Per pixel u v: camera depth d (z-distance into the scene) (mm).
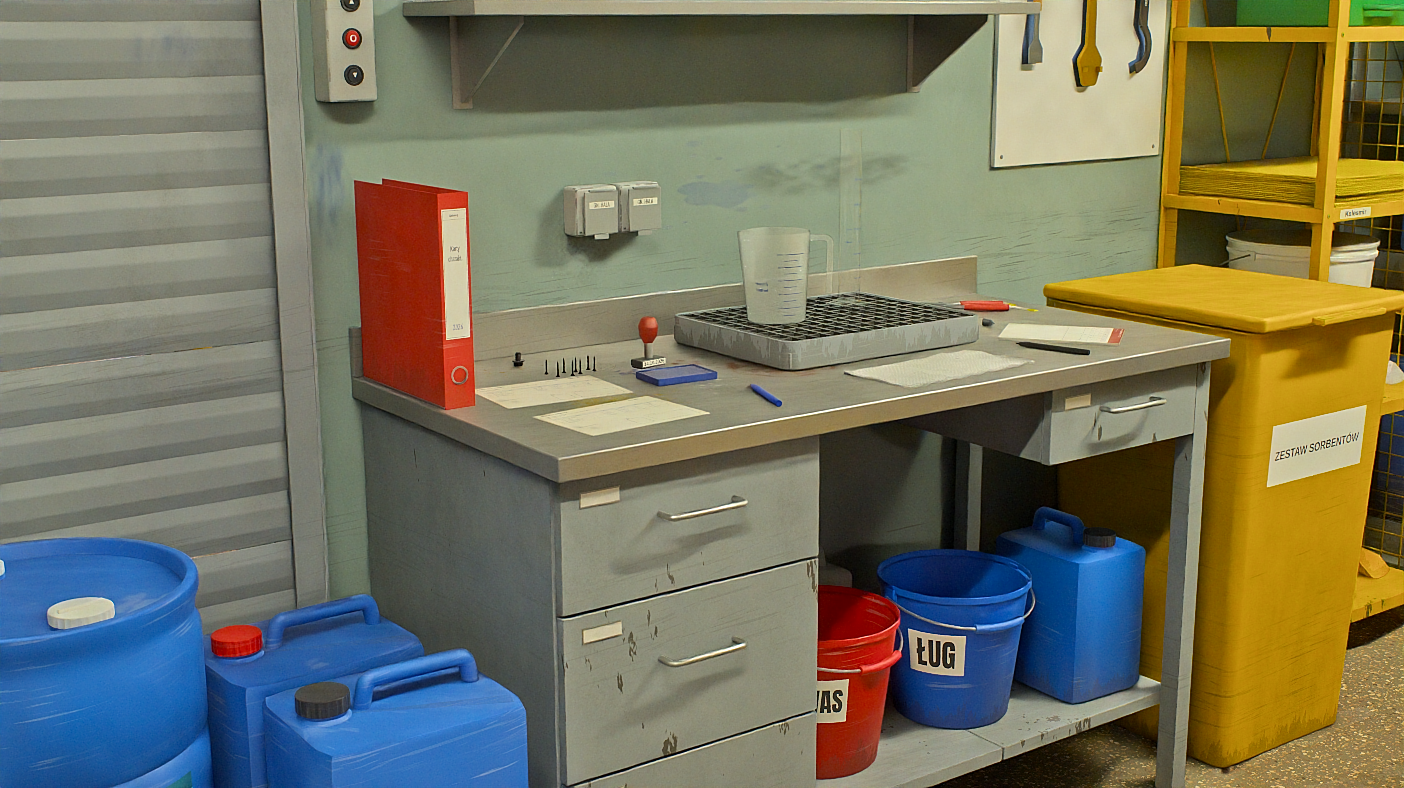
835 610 2955
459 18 2681
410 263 2476
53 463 2383
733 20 3009
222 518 2545
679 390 2570
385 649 2358
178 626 2056
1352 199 3523
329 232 2626
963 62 3358
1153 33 3659
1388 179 3586
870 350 2787
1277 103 3967
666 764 2403
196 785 2104
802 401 2490
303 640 2392
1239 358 3051
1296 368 3107
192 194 2445
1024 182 3521
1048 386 2705
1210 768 3262
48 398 2362
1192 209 3718
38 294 2338
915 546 3520
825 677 2718
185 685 2065
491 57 2613
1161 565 3286
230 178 2473
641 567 2314
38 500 2378
